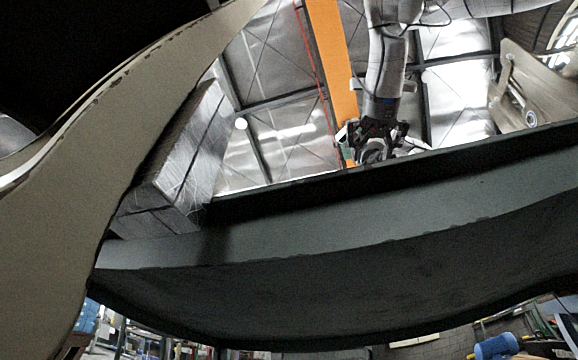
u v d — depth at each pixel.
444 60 6.005
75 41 0.263
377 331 0.686
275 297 0.356
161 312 0.519
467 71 6.314
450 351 3.859
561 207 0.209
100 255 0.213
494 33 5.495
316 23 4.133
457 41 5.908
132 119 0.117
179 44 0.171
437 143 7.465
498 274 0.363
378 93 0.424
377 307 0.427
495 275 0.364
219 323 0.552
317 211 0.175
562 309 0.979
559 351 1.948
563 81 0.456
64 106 0.345
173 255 0.185
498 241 0.251
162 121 0.142
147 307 0.496
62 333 0.054
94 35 0.264
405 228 0.146
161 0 0.252
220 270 0.277
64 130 0.074
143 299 0.434
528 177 0.135
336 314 0.454
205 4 0.234
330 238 0.157
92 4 0.231
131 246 0.208
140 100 0.125
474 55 5.950
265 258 0.161
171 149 0.127
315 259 0.252
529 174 0.136
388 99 0.425
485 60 6.035
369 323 0.557
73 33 0.253
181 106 0.170
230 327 0.590
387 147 0.528
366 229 0.154
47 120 0.349
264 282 0.305
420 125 7.324
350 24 6.069
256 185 8.744
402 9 0.327
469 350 3.687
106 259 0.206
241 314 0.454
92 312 1.687
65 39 0.257
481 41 5.766
